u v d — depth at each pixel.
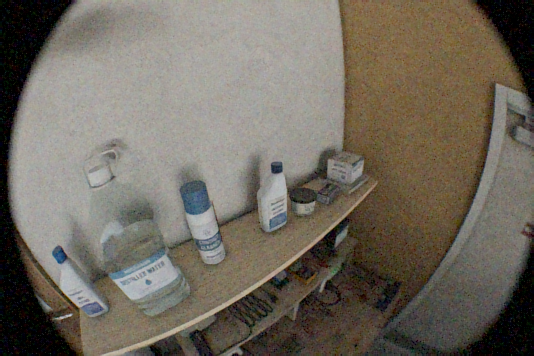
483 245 0.447
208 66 0.393
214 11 0.334
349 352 0.543
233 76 0.448
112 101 0.265
